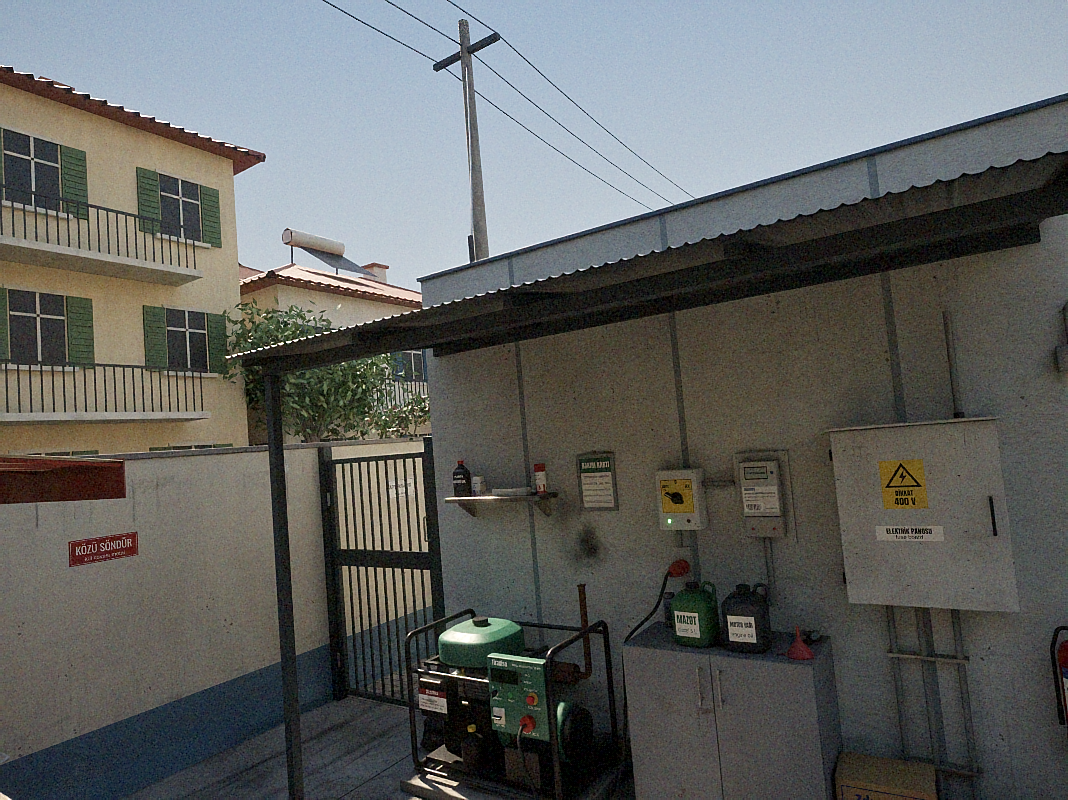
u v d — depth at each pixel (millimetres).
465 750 3410
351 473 4881
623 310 3563
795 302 3110
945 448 2613
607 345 3661
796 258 1864
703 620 2991
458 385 4258
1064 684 2448
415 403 6123
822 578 3037
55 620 3529
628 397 3588
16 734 3339
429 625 3734
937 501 2627
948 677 2762
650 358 3518
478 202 9323
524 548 3963
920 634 2772
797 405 3102
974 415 2717
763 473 3102
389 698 4630
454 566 4267
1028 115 2624
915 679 2828
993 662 2676
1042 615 2590
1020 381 2633
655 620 3492
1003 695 2657
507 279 4046
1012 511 2645
